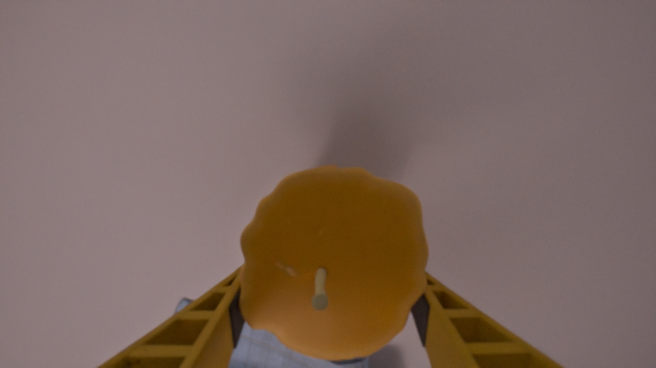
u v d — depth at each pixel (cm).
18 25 22.2
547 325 22.2
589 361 22.3
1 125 23.3
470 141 20.9
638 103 19.9
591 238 21.2
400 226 9.1
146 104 22.3
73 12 21.8
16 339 25.7
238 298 10.0
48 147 23.2
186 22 21.3
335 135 21.6
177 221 23.2
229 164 22.4
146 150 22.7
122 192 23.3
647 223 20.8
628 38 19.4
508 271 21.9
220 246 23.3
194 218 23.1
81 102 22.6
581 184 20.8
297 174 9.2
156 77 21.9
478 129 20.8
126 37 21.7
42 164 23.5
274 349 23.5
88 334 25.1
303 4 20.6
